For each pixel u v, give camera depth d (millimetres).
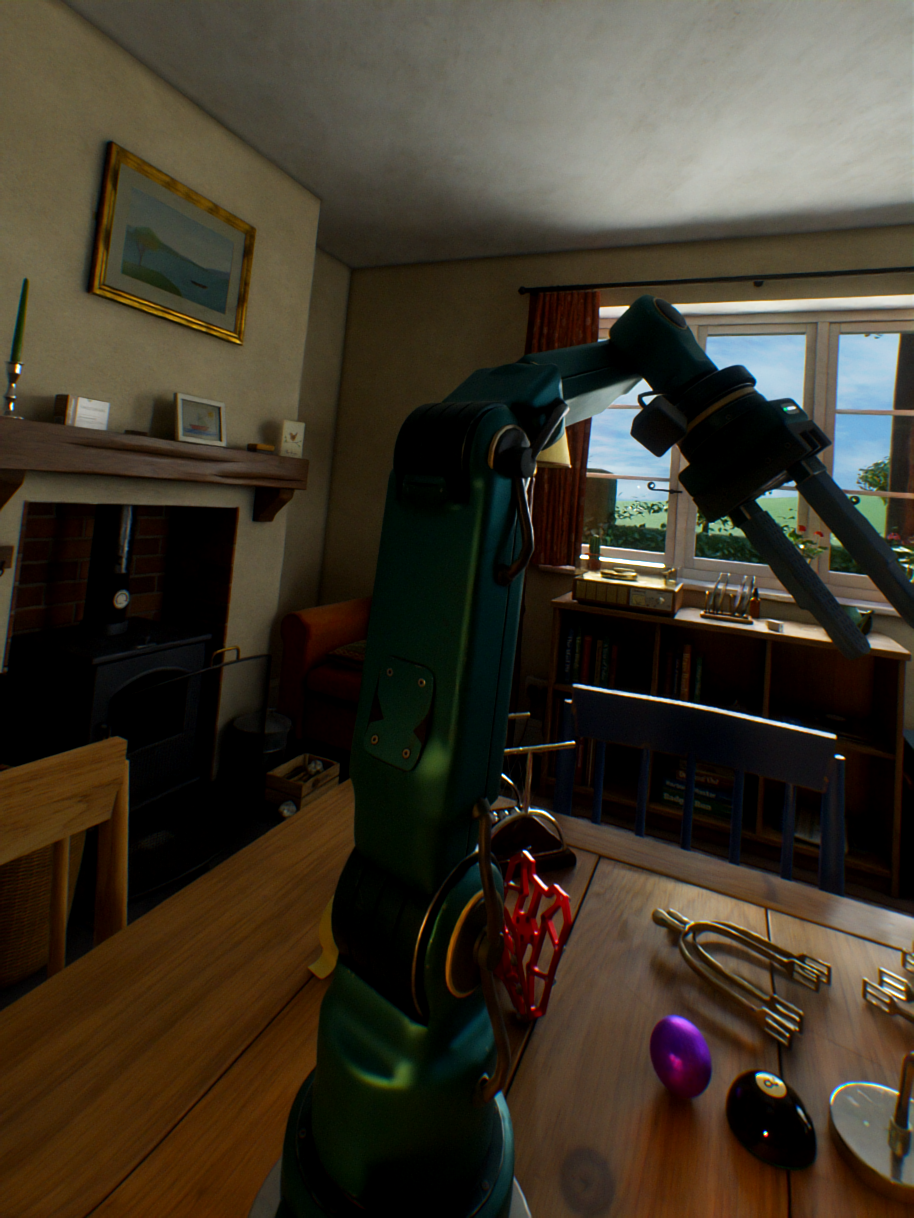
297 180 2611
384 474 3411
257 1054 449
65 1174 359
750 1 1507
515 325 3182
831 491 366
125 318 1932
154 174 1976
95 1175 361
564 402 349
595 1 1547
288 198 2586
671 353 423
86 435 1674
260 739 2127
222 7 1673
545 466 2868
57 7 1692
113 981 502
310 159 2431
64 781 599
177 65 1928
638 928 622
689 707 945
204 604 2437
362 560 3416
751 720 906
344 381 3577
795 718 2267
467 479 300
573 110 1987
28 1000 477
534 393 334
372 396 3490
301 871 665
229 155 2280
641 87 1849
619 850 761
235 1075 432
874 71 1701
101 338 1862
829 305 2696
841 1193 385
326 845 718
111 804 641
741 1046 494
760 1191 385
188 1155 378
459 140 2214
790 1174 397
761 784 2183
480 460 299
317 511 3459
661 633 2445
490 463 301
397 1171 266
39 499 1718
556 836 782
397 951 277
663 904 663
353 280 3621
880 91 1776
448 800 280
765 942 601
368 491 3442
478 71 1842
